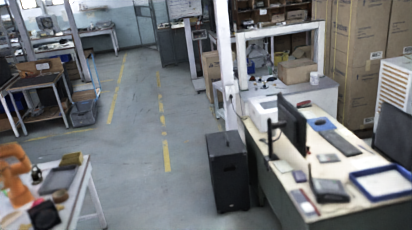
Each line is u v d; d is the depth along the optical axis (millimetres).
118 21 9362
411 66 2854
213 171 2712
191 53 6193
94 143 4478
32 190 2314
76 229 2981
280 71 3689
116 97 6045
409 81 2797
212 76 5083
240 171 2740
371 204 1808
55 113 5079
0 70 4806
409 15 3286
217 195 2819
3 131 5211
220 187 2787
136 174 3678
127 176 3662
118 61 8509
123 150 4209
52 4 8944
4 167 1852
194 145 4118
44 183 2331
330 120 2748
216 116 4714
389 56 3434
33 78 4949
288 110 2221
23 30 5539
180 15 5856
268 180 2493
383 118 2654
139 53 9062
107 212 3145
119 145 4344
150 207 3140
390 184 1936
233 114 3113
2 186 1804
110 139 4532
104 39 9494
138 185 3484
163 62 7438
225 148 2749
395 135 2553
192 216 2962
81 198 2325
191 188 3334
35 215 1842
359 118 3687
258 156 2675
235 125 3165
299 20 6143
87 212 3179
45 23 8831
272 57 6248
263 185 2679
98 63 8559
